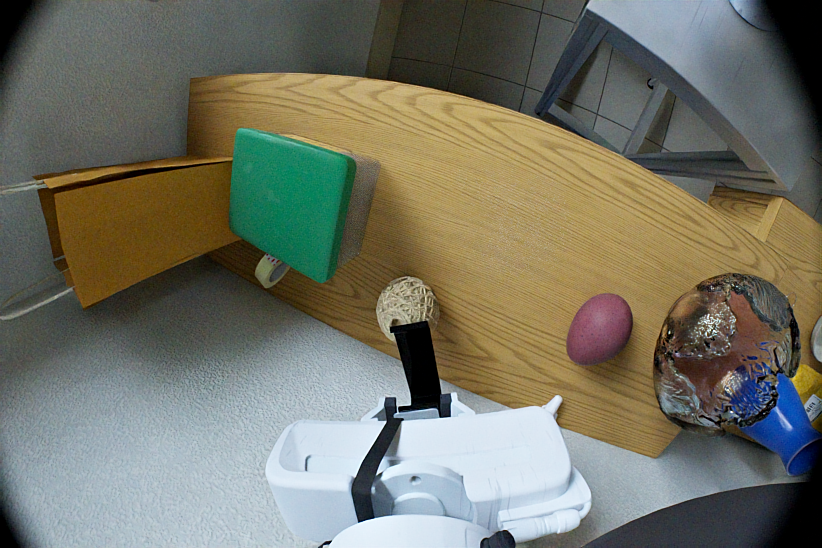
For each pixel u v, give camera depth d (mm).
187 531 142
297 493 131
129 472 155
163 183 236
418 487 134
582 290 263
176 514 148
